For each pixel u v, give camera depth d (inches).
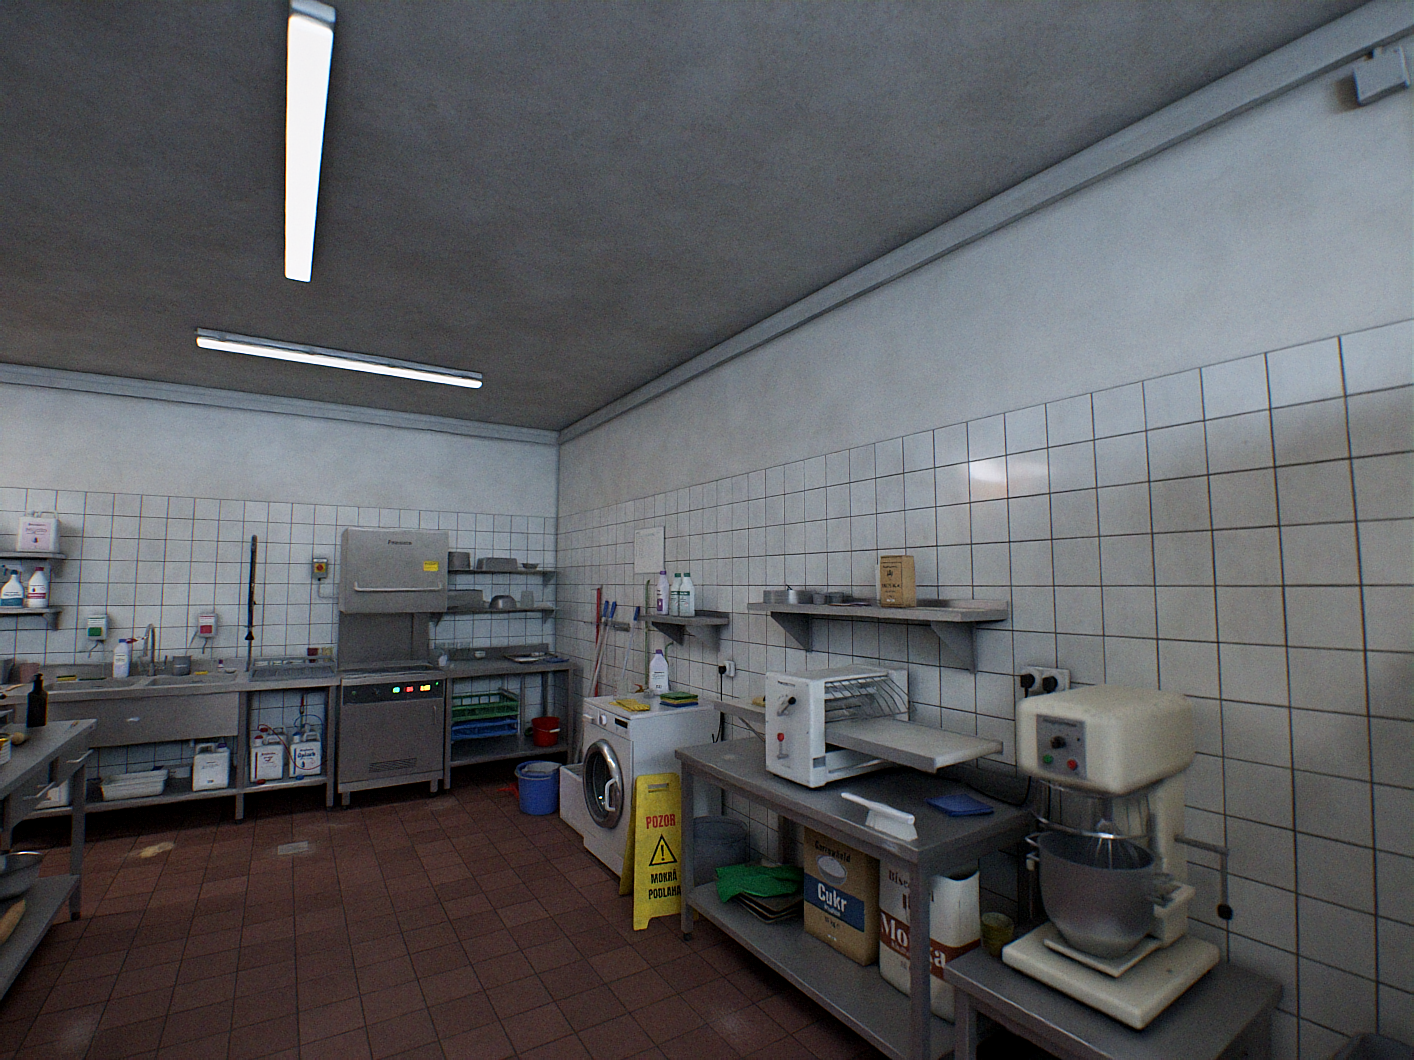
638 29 63.06
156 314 129.03
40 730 102.73
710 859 120.54
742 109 74.34
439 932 108.41
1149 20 60.77
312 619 189.30
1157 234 73.00
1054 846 67.28
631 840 121.37
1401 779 53.90
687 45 65.08
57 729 103.81
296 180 81.26
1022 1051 79.52
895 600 94.99
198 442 177.02
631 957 101.80
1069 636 79.61
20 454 156.01
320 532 192.04
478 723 207.14
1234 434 65.94
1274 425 63.07
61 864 128.91
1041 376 84.39
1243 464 65.18
